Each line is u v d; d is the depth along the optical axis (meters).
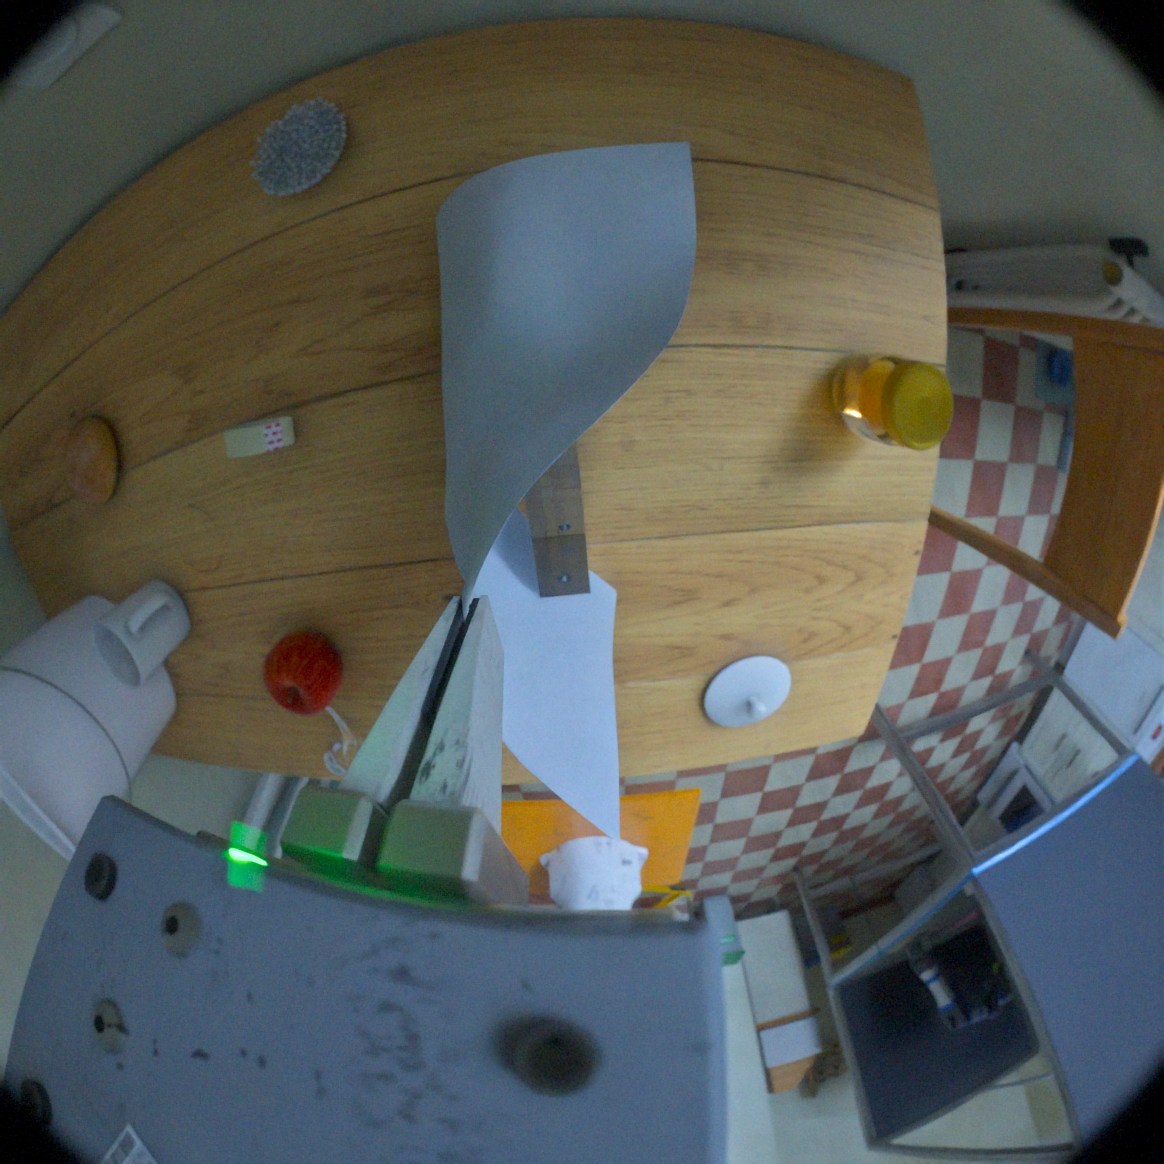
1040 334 0.597
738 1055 1.466
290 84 0.162
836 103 0.171
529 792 1.642
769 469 0.320
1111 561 0.275
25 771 0.172
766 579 0.365
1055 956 0.408
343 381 0.282
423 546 0.346
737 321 0.269
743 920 2.309
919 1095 0.703
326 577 0.357
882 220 0.219
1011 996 0.675
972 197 0.333
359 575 0.357
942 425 0.224
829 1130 1.117
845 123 0.180
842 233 0.229
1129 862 0.449
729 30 0.146
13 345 0.194
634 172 0.127
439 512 0.333
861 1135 0.977
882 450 0.310
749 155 0.206
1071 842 0.644
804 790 1.728
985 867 0.749
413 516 0.334
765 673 0.397
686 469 0.321
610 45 0.162
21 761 0.172
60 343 0.216
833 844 2.044
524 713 0.118
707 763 0.475
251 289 0.239
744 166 0.211
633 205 0.130
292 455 0.305
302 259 0.234
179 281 0.223
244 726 0.452
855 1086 0.897
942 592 1.256
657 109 0.192
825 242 0.235
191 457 0.297
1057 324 0.258
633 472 0.322
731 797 1.707
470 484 0.145
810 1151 1.009
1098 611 0.295
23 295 0.170
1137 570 0.235
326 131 0.172
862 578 0.366
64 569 0.341
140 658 0.292
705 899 2.227
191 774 0.705
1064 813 0.738
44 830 0.235
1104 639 1.121
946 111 0.174
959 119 0.176
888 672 1.414
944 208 0.411
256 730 0.454
